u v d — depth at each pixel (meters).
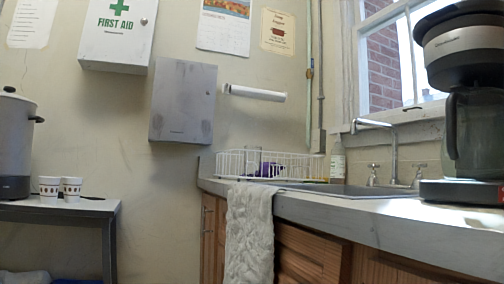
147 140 1.196
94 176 1.098
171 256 1.212
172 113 1.141
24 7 0.965
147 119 1.199
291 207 0.472
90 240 1.075
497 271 0.163
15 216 0.720
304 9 1.557
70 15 1.060
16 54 0.961
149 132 1.102
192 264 1.248
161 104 1.124
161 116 1.123
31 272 0.910
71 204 0.852
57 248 1.014
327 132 1.376
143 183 1.181
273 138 1.437
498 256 0.165
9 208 0.696
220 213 0.950
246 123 1.383
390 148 0.995
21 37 0.967
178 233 1.231
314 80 1.508
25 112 0.788
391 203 0.403
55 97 1.038
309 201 0.423
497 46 0.311
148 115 1.201
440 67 0.385
